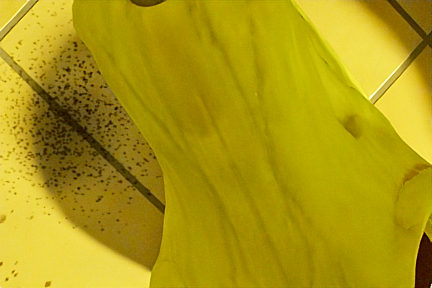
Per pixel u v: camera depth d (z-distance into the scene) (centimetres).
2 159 32.4
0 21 31.9
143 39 8.1
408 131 34.5
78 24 8.9
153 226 33.4
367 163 10.0
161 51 8.1
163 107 8.5
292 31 8.9
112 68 8.7
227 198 9.1
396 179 10.4
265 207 9.1
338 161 9.5
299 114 9.0
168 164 9.3
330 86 10.2
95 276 33.3
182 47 8.1
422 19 34.2
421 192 10.2
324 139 9.4
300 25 9.6
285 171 9.0
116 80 8.7
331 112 9.8
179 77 8.2
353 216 9.4
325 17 33.6
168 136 8.8
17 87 32.2
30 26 32.1
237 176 8.8
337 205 9.4
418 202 10.0
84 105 32.6
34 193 32.7
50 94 32.4
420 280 32.5
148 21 8.0
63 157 32.6
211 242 9.6
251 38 8.3
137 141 33.0
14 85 32.2
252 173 8.8
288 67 8.7
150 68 8.3
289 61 8.7
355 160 9.8
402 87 34.3
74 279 33.2
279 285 9.4
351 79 13.1
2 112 32.2
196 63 8.1
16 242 32.7
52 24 32.2
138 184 33.2
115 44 8.4
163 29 8.0
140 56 8.3
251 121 8.5
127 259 33.4
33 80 32.3
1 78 32.1
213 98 8.3
